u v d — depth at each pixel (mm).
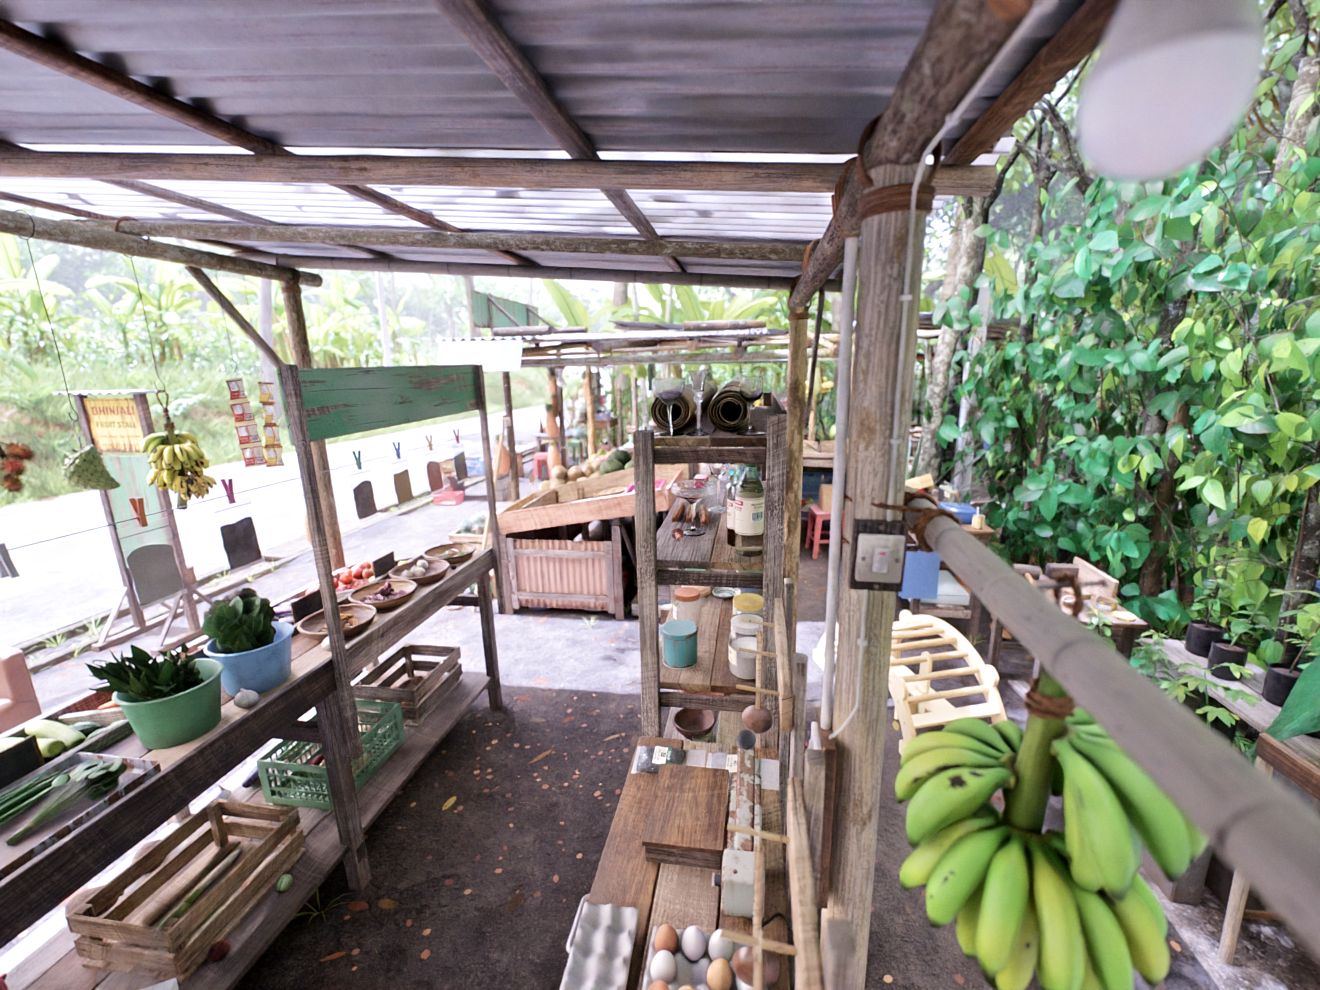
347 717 1858
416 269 2582
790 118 953
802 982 553
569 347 5819
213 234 1960
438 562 2667
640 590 1537
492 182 1108
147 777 1300
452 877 2075
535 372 35890
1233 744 2568
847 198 900
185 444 2187
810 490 6525
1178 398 2721
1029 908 554
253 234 1938
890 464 760
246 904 1727
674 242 1747
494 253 2282
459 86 896
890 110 600
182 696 1411
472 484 9052
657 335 3908
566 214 1666
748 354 4046
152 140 1239
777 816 1304
